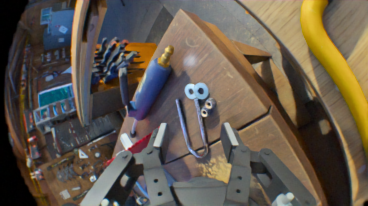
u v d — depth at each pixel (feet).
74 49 1.156
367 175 0.171
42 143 5.283
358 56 0.198
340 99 0.261
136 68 3.238
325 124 1.421
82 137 6.929
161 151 0.323
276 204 0.184
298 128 1.965
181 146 0.720
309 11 0.220
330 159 0.898
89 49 1.165
